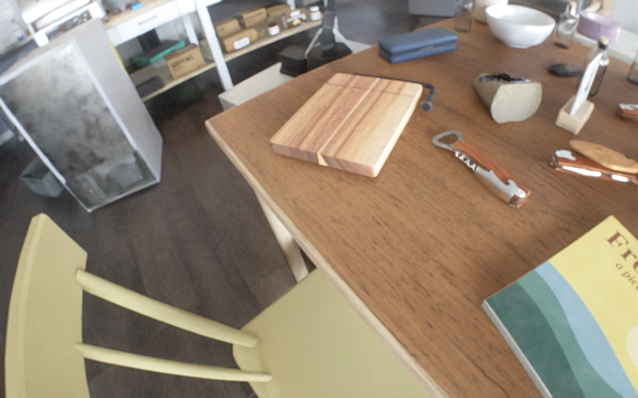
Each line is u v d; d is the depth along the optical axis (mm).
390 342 245
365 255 301
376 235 314
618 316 204
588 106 369
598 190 305
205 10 1774
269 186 383
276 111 497
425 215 321
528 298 233
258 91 844
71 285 257
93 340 1043
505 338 224
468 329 238
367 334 524
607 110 399
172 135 1934
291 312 571
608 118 386
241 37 2082
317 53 766
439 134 392
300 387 478
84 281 276
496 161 358
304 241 324
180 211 1449
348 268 294
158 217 1446
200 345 1001
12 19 2158
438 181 350
